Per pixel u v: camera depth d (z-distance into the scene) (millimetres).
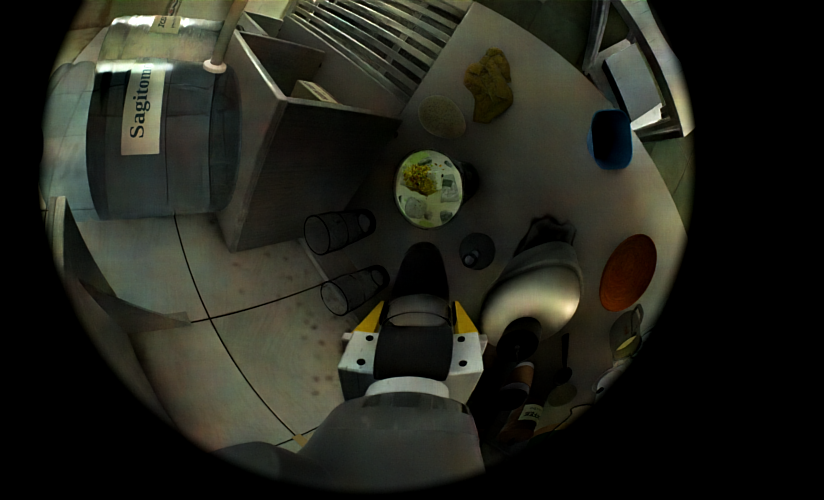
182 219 413
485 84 356
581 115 267
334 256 554
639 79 438
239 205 358
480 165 382
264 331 346
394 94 480
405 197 335
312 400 271
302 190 426
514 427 183
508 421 218
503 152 356
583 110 263
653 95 391
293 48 530
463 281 398
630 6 166
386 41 551
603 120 213
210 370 225
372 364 142
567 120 284
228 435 131
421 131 446
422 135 445
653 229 160
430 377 124
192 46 413
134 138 203
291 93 619
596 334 203
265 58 503
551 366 251
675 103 134
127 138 194
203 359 234
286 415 223
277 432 183
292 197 422
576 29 772
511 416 230
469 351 141
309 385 297
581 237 267
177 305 280
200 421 125
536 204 322
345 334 202
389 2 538
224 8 1256
